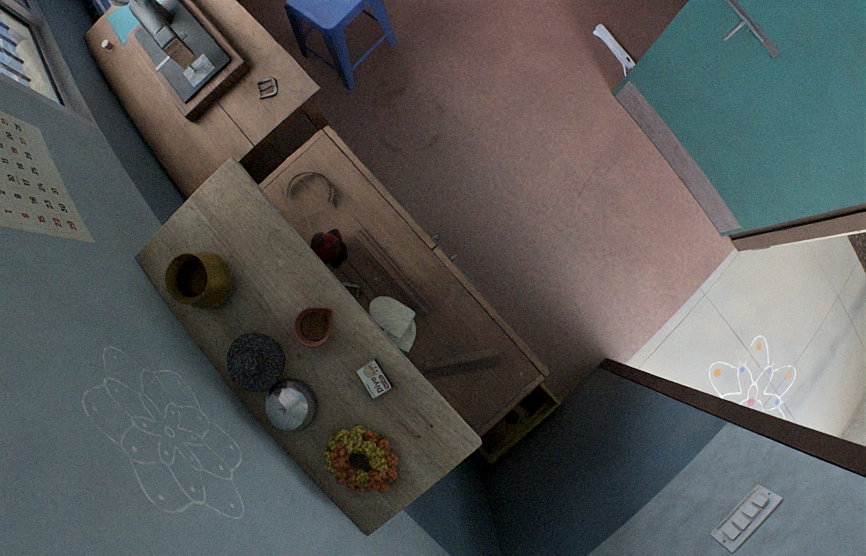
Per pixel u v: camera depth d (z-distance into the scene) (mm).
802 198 1341
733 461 853
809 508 565
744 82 1258
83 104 988
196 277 760
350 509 753
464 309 1142
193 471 514
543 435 1805
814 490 587
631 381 1605
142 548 346
